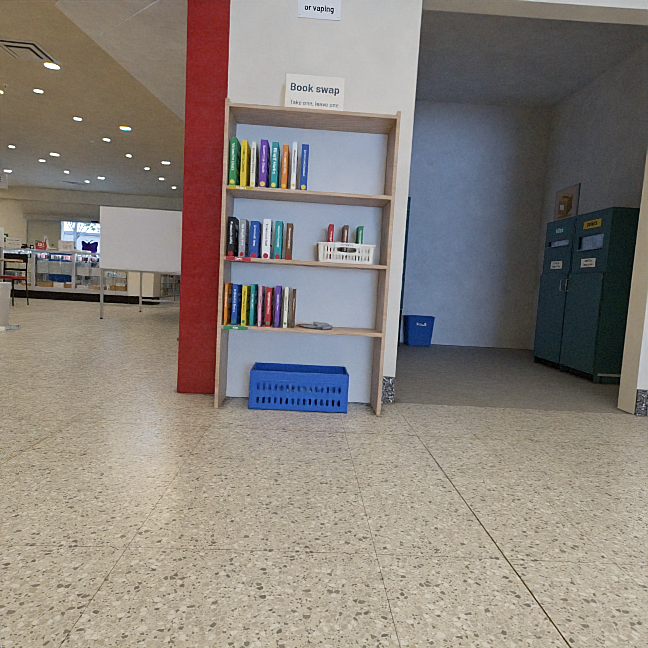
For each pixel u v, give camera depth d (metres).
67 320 6.163
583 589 1.115
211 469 1.668
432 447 2.033
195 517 1.333
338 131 2.603
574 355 4.063
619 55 4.373
